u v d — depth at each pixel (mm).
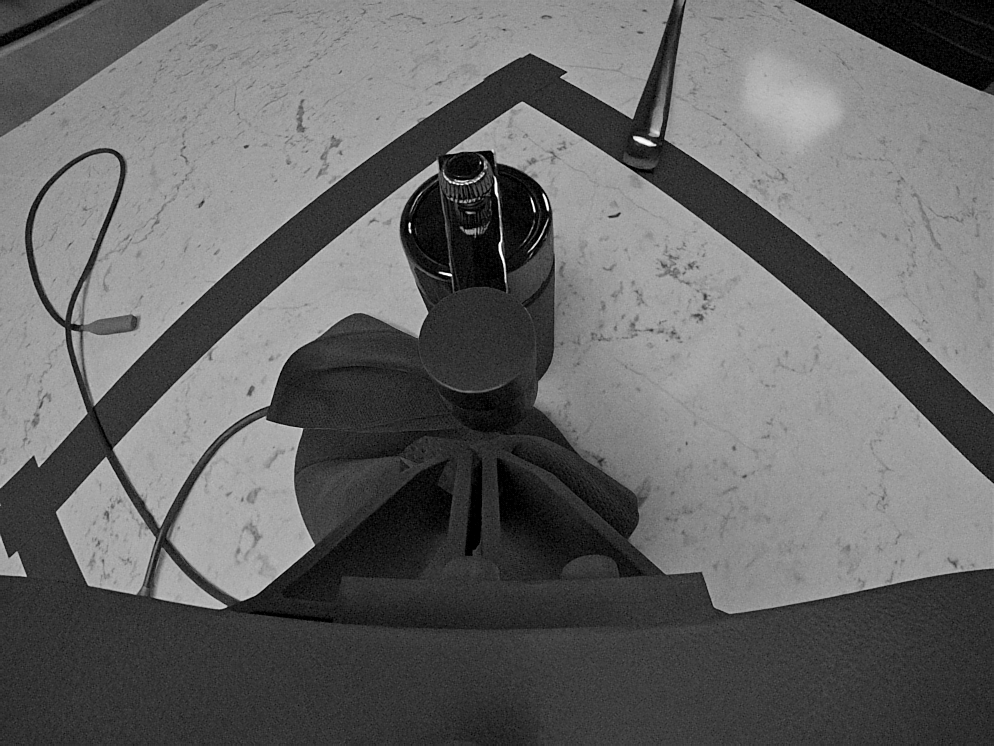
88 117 384
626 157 274
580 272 265
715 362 241
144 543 231
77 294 288
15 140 386
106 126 373
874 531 203
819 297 249
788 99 306
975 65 811
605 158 293
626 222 274
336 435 227
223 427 251
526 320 100
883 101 304
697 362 242
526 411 118
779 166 283
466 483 76
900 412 222
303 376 228
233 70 373
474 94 323
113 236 315
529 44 342
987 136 285
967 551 193
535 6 363
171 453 248
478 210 149
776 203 273
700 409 234
